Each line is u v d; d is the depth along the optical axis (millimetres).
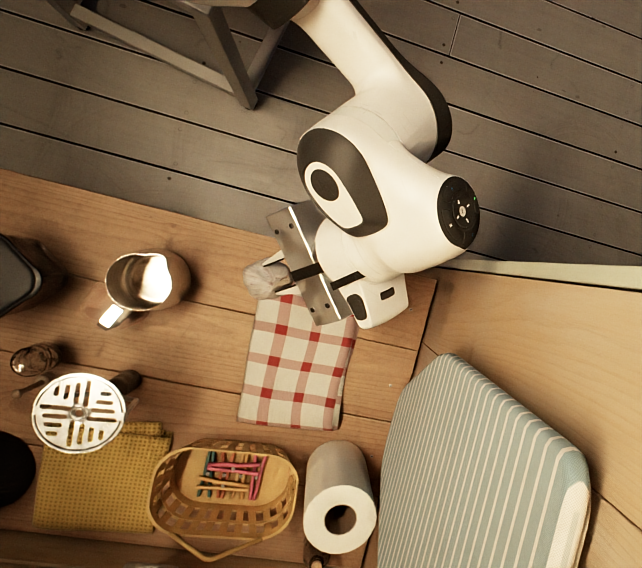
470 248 2036
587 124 2135
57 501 961
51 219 955
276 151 1858
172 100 1776
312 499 864
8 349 945
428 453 701
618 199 2178
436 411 716
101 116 1728
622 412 415
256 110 1839
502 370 669
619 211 2181
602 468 420
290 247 755
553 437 411
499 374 675
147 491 995
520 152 2072
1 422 946
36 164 1689
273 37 1719
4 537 937
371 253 676
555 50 2094
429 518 628
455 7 1993
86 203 967
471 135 2023
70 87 1712
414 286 1115
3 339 943
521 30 2057
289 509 993
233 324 1033
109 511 981
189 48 1783
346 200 620
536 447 422
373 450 1105
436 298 1114
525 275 685
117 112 1738
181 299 986
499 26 2035
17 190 941
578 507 366
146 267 992
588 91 2132
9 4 1659
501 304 734
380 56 674
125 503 987
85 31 1710
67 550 945
